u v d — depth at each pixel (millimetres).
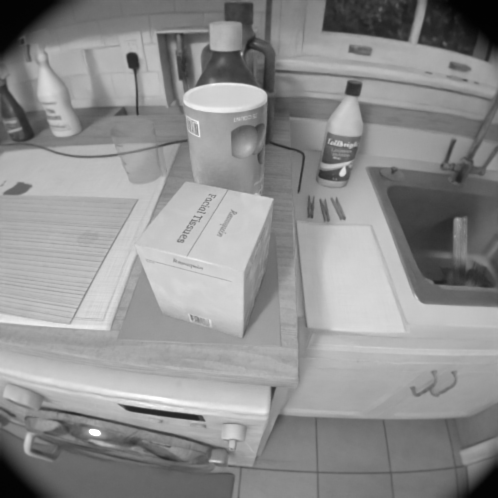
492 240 894
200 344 330
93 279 389
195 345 329
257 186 386
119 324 344
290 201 522
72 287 377
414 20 660
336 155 696
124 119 781
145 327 342
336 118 643
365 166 855
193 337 335
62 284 380
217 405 323
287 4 627
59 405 458
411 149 874
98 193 530
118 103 850
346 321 484
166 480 1005
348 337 590
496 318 493
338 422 1175
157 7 650
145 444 493
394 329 473
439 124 822
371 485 1004
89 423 481
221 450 607
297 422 1176
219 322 323
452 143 721
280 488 1005
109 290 378
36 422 496
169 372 320
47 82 606
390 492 981
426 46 697
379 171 834
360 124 643
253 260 273
